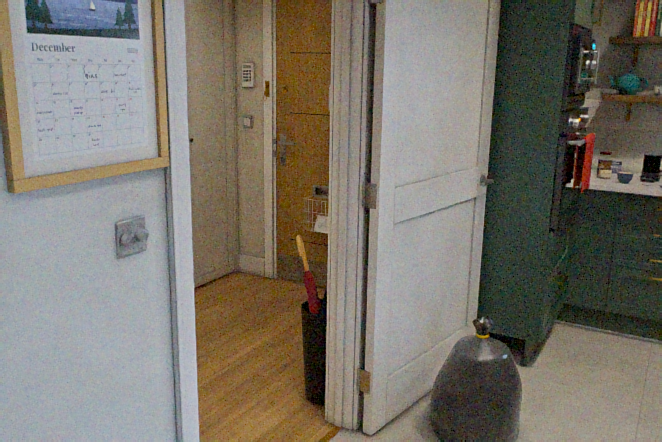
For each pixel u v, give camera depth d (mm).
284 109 4362
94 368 1446
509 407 2578
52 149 1262
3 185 1194
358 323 2635
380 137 2406
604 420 2864
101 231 1413
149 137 1486
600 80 4051
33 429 1324
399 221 2603
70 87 1280
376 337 2606
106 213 1418
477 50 2928
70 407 1401
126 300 1505
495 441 2559
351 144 2482
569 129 3056
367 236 2591
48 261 1302
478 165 3109
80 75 1297
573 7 2917
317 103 4223
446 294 3078
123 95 1401
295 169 4413
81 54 1293
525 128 3129
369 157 2512
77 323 1388
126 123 1419
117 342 1497
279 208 4547
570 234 3764
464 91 2892
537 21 3005
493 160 3239
